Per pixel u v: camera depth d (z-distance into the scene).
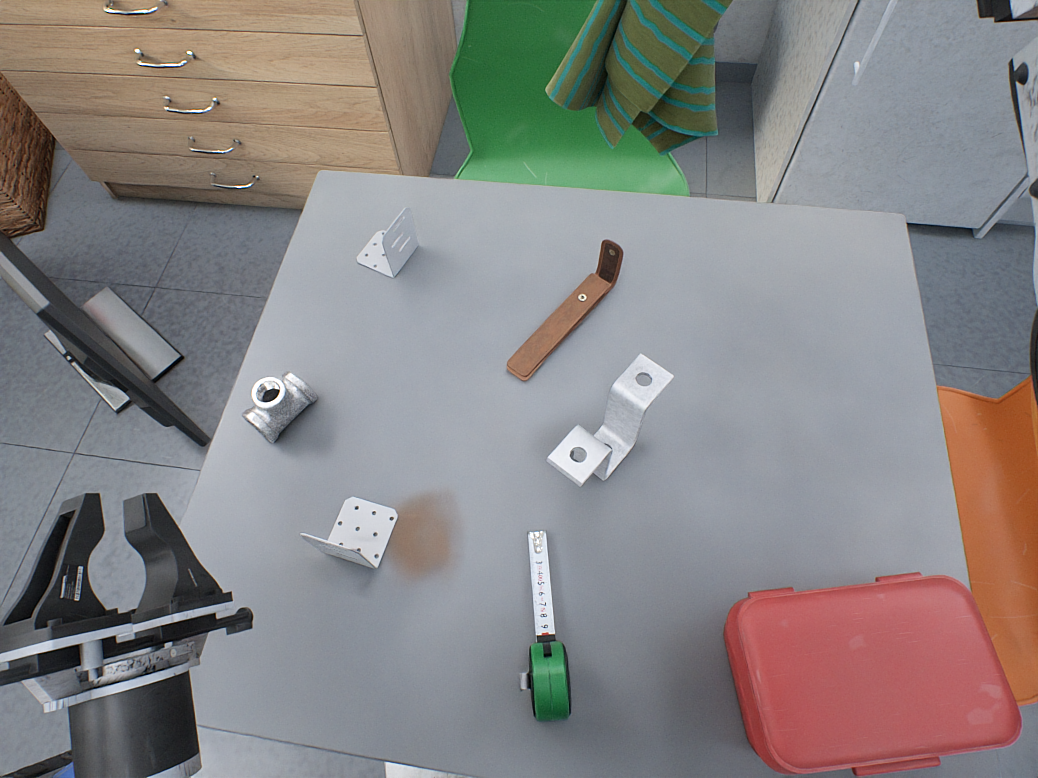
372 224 0.854
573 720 0.568
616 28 0.390
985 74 1.299
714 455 0.678
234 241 1.829
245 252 1.808
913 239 1.716
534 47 1.099
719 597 0.611
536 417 0.709
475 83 1.139
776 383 0.715
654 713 0.567
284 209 1.878
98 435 1.557
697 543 0.636
